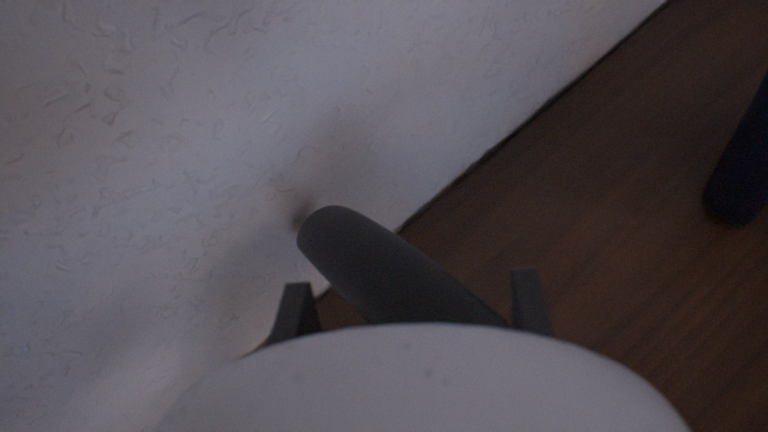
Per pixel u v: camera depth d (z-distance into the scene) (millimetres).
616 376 66
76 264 179
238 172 201
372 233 181
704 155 285
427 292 160
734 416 231
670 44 318
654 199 281
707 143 288
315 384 62
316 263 192
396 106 234
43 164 149
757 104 202
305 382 63
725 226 267
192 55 158
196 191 193
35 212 157
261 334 286
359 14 188
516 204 294
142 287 207
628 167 291
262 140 198
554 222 286
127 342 222
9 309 172
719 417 232
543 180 297
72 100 143
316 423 57
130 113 157
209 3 151
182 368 260
